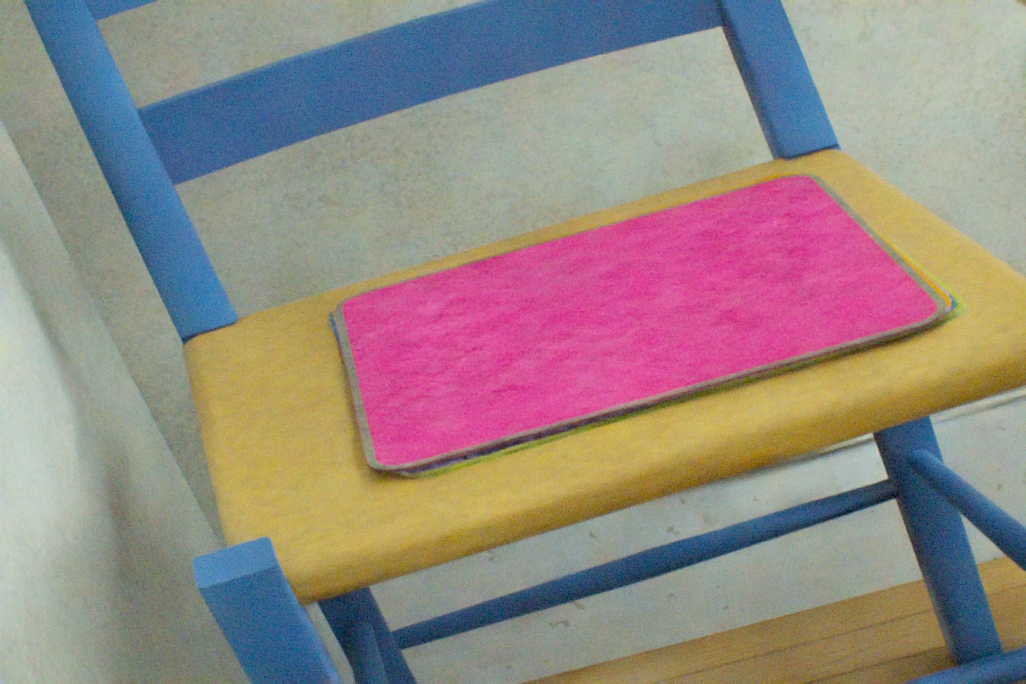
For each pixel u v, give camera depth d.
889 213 1.254
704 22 1.368
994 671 1.132
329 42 1.485
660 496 1.056
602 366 1.135
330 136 1.514
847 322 1.108
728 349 1.114
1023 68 1.535
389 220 1.544
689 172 1.548
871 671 1.600
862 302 1.126
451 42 1.363
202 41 1.476
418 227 1.549
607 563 1.500
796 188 1.307
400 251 1.555
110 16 1.318
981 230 1.587
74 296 1.501
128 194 1.330
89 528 1.301
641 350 1.141
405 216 1.544
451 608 1.675
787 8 1.502
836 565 1.689
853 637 1.650
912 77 1.531
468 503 1.046
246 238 1.541
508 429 1.092
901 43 1.520
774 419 1.051
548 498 1.043
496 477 1.064
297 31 1.479
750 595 1.694
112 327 1.561
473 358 1.189
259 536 1.069
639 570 1.494
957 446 1.654
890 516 1.674
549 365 1.154
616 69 1.511
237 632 1.032
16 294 1.350
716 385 1.091
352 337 1.265
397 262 1.559
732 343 1.120
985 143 1.558
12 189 1.444
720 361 1.103
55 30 1.300
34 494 1.215
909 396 1.054
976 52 1.527
